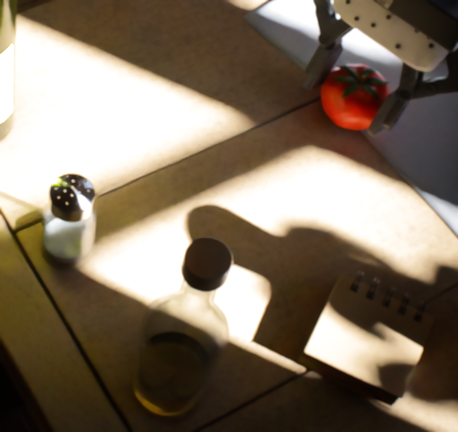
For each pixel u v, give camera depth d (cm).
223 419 71.4
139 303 76.6
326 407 72.3
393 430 71.4
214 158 85.0
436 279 79.2
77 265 78.3
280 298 77.5
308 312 76.9
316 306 77.3
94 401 71.7
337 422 71.6
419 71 82.1
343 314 74.5
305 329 76.0
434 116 89.0
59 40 91.7
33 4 196.4
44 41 91.5
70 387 72.2
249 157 85.3
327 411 72.1
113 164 84.0
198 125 86.9
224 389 72.8
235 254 79.6
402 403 72.7
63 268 78.1
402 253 80.5
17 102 87.3
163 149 85.2
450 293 78.4
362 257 80.1
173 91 89.0
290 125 87.5
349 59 92.3
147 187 82.9
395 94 81.8
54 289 76.9
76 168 83.6
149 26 93.3
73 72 89.6
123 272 78.1
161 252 79.4
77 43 91.6
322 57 84.2
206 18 94.3
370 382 71.4
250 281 78.3
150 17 94.0
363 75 85.7
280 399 72.5
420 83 80.6
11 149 84.3
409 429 71.5
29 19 92.9
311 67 85.9
